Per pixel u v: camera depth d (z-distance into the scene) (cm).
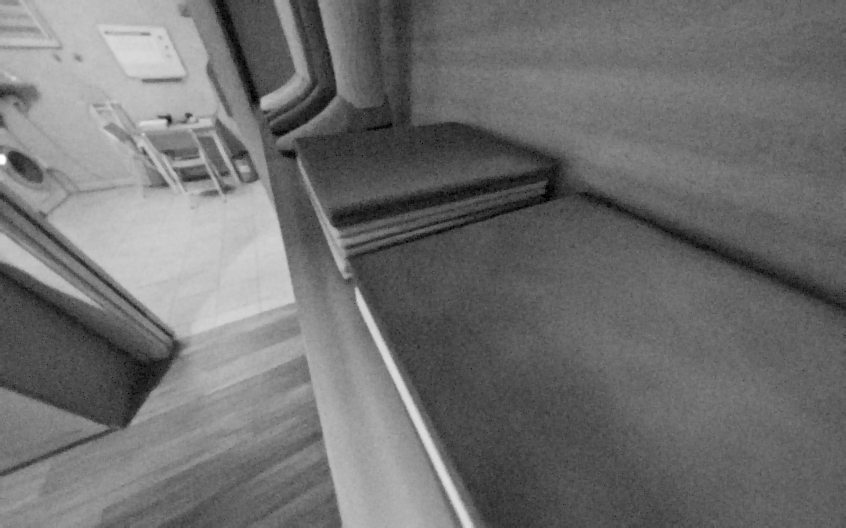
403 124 68.4
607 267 18.9
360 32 46.5
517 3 31.8
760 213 20.1
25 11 239.3
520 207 32.9
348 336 21.7
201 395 143.5
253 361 159.3
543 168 29.1
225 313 187.1
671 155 23.6
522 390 12.0
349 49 47.8
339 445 15.8
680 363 13.2
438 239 21.2
